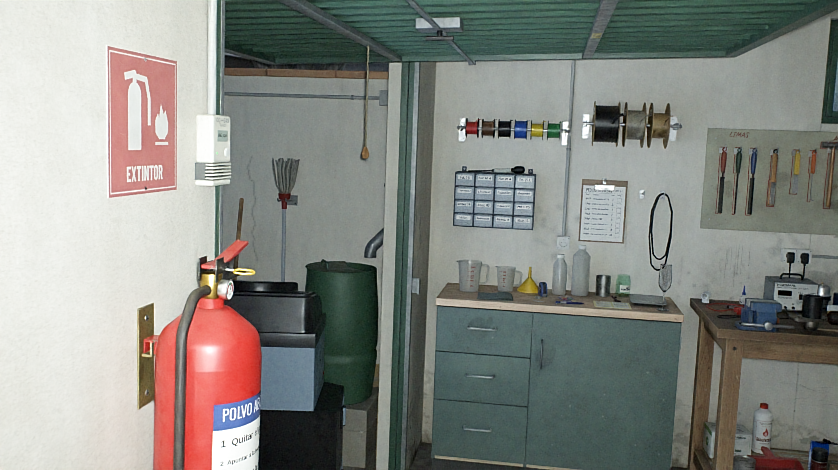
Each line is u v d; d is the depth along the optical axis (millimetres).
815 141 3901
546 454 3871
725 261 4060
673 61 3996
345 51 3485
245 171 4424
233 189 4447
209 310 1214
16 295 951
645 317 3712
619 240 4109
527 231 4206
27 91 951
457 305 3851
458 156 4223
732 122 3982
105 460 1169
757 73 3938
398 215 3748
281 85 4337
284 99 4343
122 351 1200
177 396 1148
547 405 3844
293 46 3259
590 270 4175
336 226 4373
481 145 4197
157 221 1285
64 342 1052
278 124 4364
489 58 3542
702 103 3995
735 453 3916
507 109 4155
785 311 3846
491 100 4163
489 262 4257
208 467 1190
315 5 2307
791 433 4099
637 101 4045
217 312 1214
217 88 1486
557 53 3476
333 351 4018
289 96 4315
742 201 3986
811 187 3898
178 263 1367
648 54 3431
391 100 3745
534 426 3866
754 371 4095
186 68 1357
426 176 4066
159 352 1201
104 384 1155
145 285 1258
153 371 1291
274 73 4324
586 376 3798
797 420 4087
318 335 3464
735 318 3644
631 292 4153
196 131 1402
